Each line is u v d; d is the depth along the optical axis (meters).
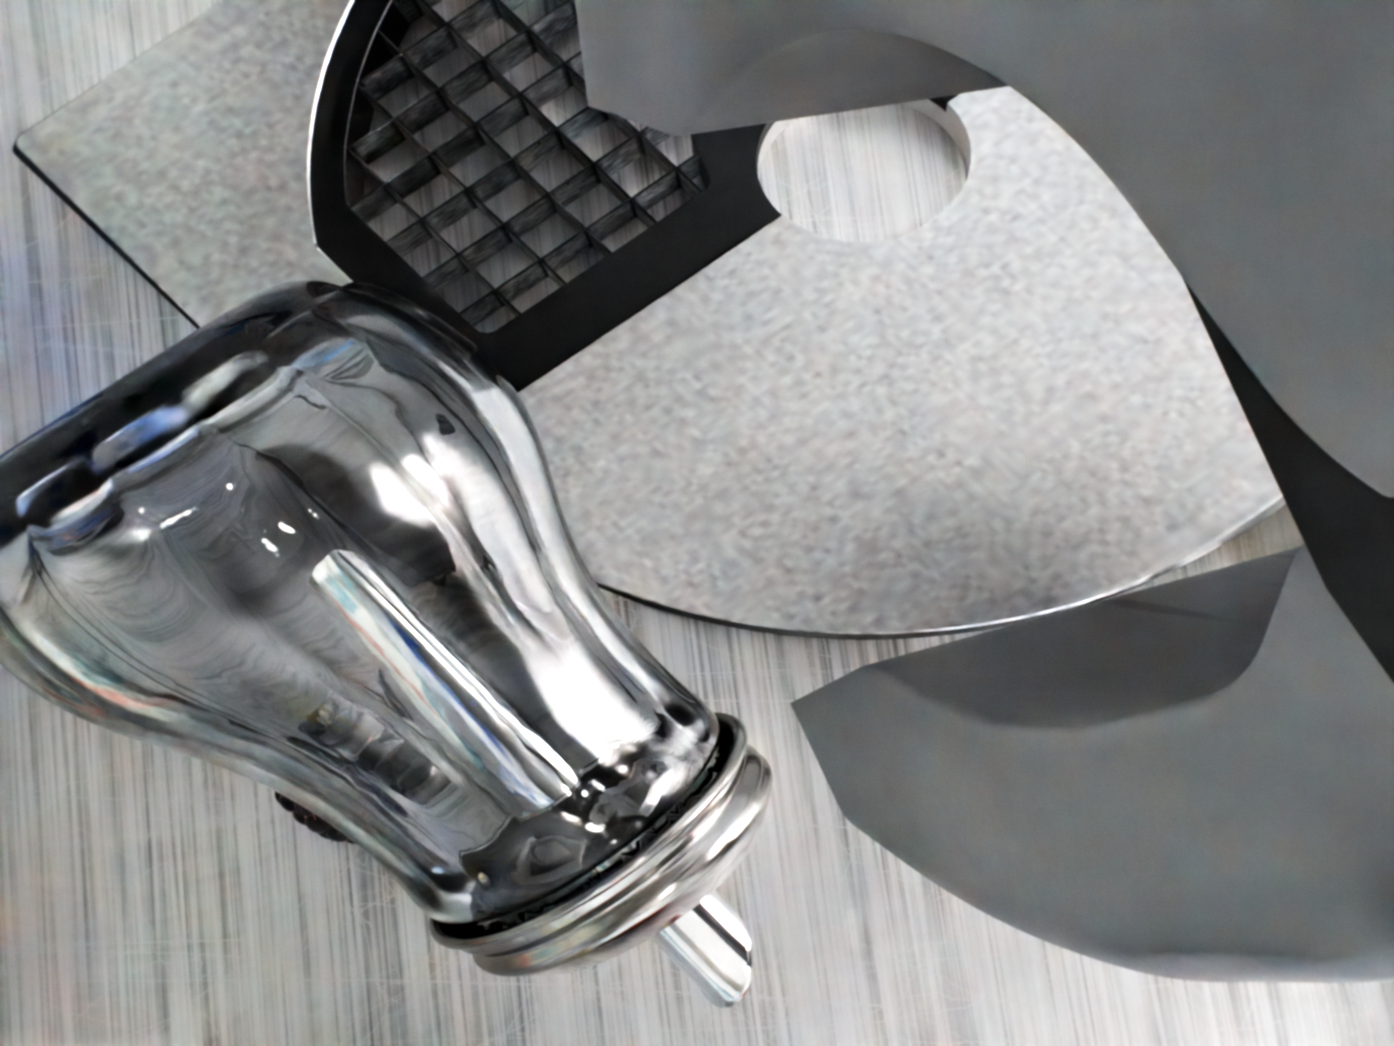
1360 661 0.091
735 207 0.366
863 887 0.358
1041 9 0.096
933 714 0.130
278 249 0.371
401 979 0.361
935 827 0.139
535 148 0.374
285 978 0.362
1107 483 0.353
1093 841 0.115
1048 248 0.361
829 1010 0.355
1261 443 0.095
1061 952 0.354
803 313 0.362
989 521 0.353
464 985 0.360
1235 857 0.103
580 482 0.359
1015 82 0.099
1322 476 0.091
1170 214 0.093
